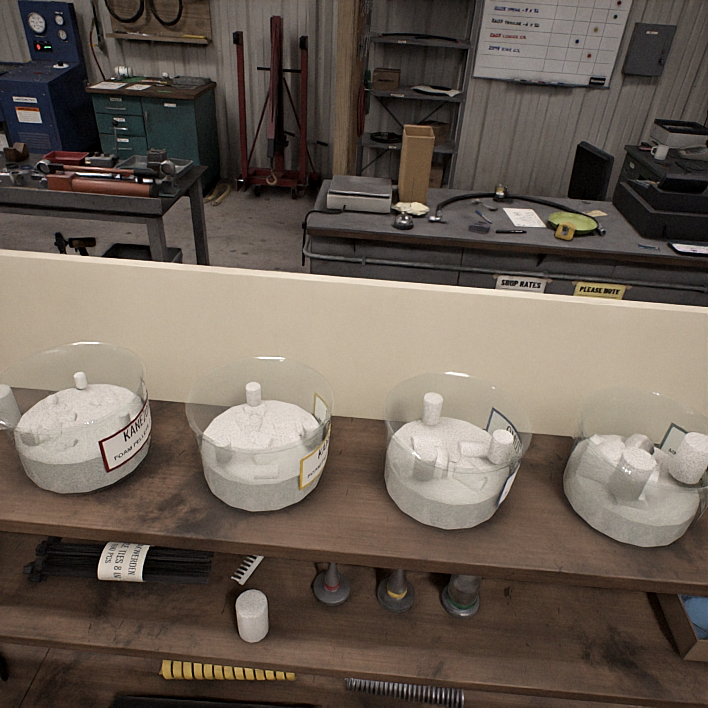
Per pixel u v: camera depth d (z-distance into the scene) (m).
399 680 0.579
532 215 2.542
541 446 0.577
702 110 4.993
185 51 5.027
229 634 0.599
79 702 0.841
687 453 0.471
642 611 0.648
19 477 0.504
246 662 0.579
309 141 5.387
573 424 0.585
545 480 0.538
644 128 5.134
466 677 0.576
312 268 2.504
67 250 4.111
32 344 0.573
